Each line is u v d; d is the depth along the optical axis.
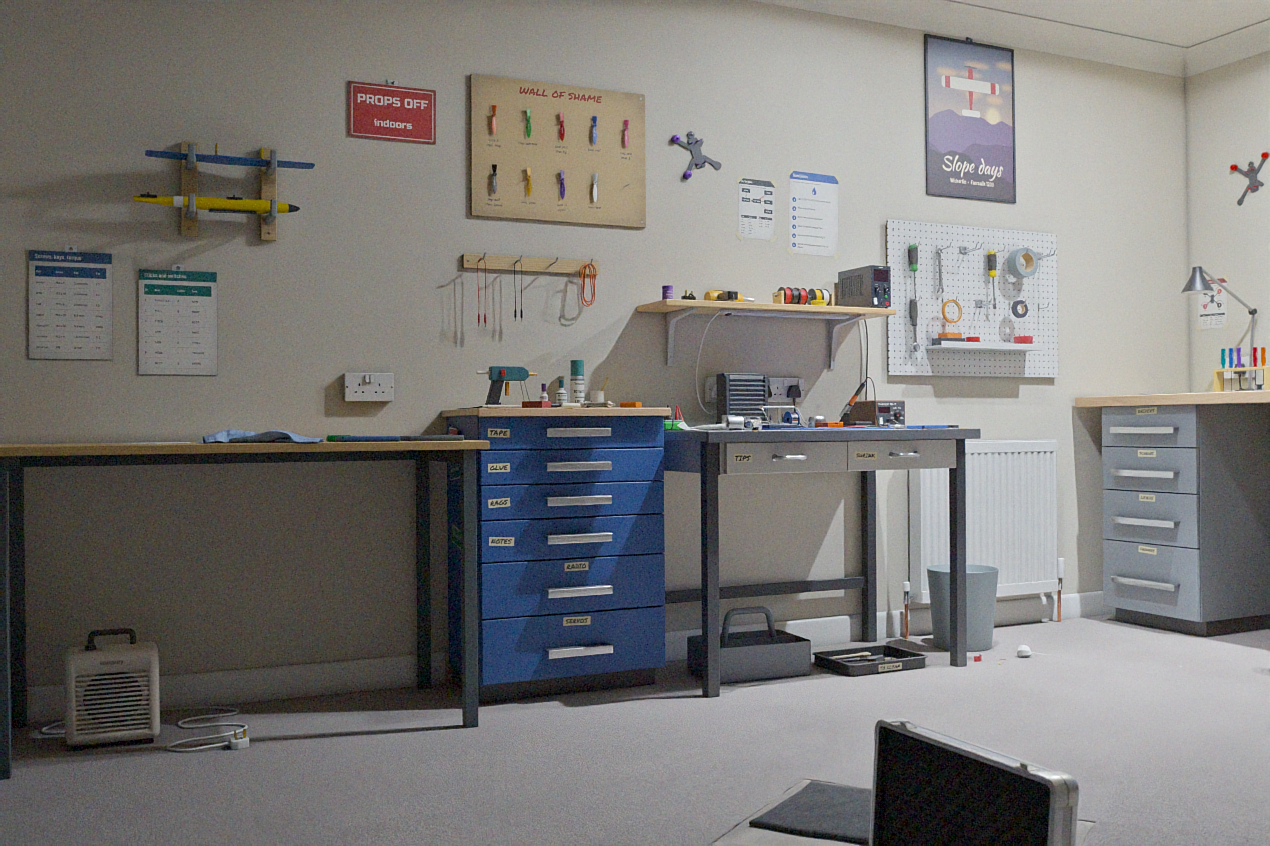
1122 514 4.464
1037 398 4.590
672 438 3.500
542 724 3.056
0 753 2.565
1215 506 4.191
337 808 2.380
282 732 2.984
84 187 3.157
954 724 3.013
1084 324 4.699
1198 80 4.896
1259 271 4.641
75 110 3.147
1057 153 4.645
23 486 3.043
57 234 3.128
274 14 3.372
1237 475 4.242
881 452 3.576
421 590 3.478
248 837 2.208
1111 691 3.357
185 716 3.151
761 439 3.362
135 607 3.206
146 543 3.219
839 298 4.153
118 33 3.194
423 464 3.483
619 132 3.821
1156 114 4.885
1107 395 4.751
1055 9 4.400
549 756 2.756
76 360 3.147
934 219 4.380
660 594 3.472
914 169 4.342
